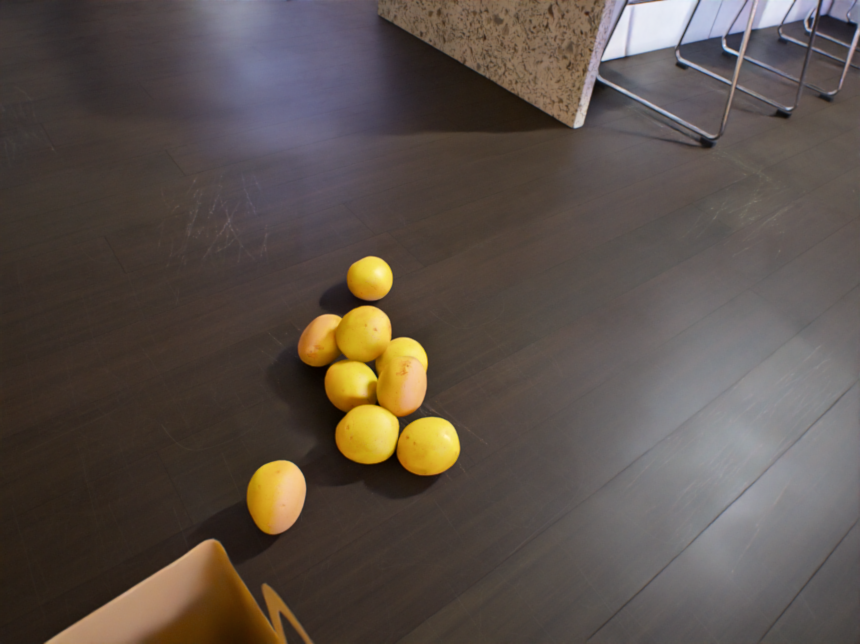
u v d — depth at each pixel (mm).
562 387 945
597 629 685
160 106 1469
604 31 1439
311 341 878
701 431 910
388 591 693
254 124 1447
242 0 2085
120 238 1094
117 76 1567
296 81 1645
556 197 1346
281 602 291
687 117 1746
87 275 1015
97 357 892
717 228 1327
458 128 1537
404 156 1407
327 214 1210
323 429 844
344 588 690
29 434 787
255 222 1168
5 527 696
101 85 1521
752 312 1128
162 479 763
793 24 2624
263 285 1042
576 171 1441
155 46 1729
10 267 1010
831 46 2449
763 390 985
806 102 1948
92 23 1813
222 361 912
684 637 688
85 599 650
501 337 1011
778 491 845
